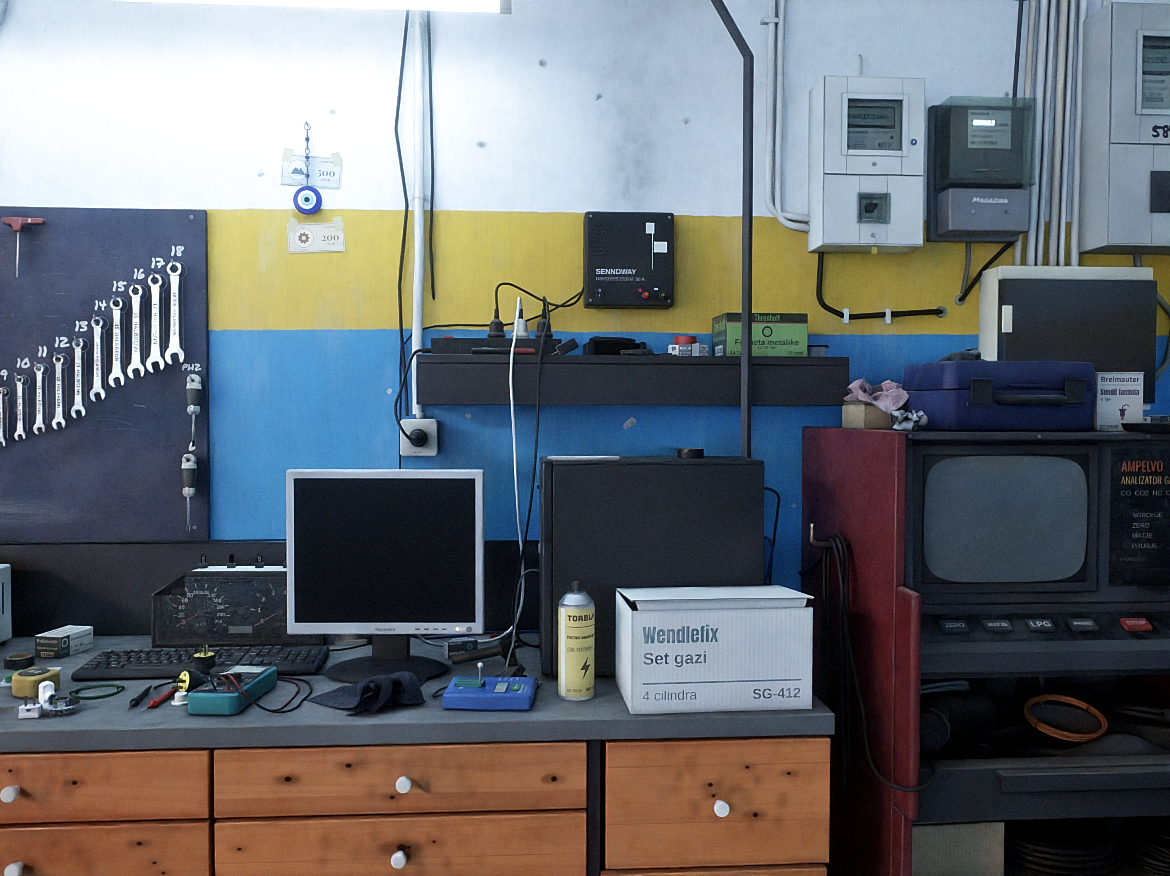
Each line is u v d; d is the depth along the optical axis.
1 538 2.086
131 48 2.092
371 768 1.529
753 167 2.193
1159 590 1.678
